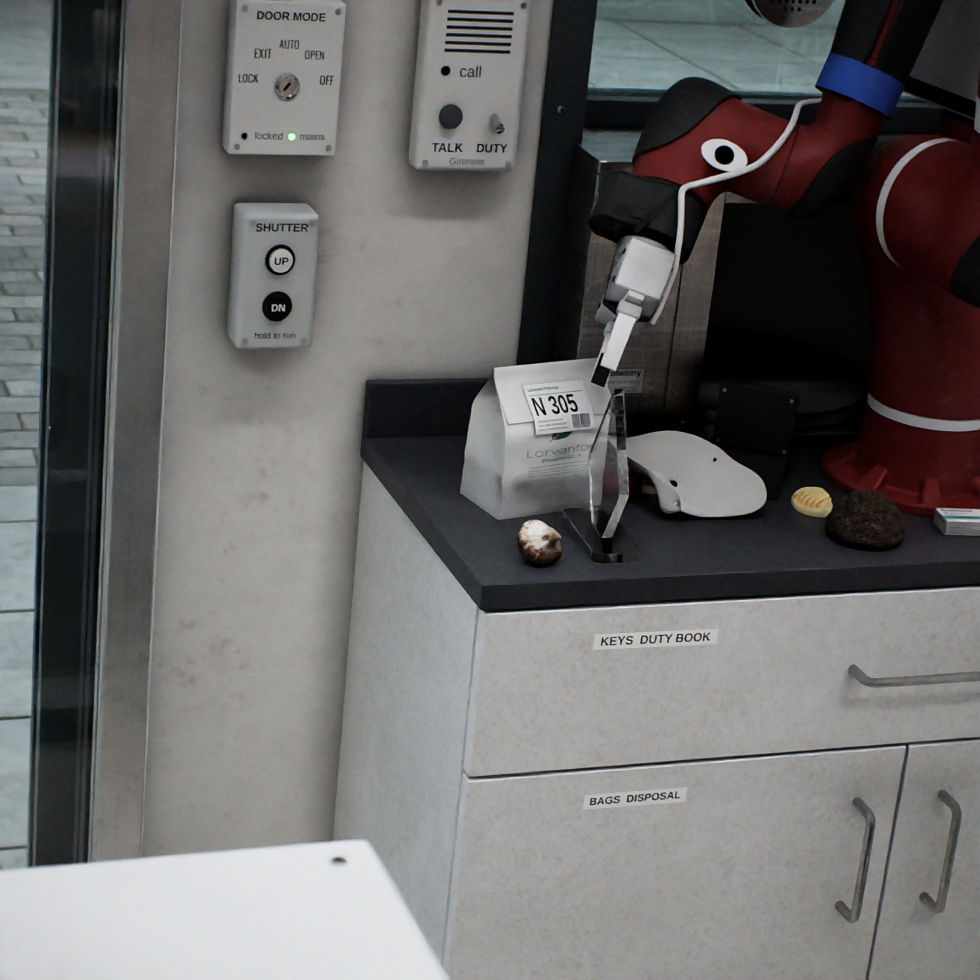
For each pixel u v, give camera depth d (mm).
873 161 2388
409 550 2426
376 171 2454
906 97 2760
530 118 2488
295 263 2408
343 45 2393
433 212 2491
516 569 2252
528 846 2336
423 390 2545
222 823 2679
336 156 2434
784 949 2492
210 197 2406
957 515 2452
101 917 909
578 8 2455
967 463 2513
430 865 2397
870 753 2433
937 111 2725
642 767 2347
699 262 2527
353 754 2641
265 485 2543
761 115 2357
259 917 920
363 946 908
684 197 2325
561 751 2307
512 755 2290
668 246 2333
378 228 2478
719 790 2387
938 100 2457
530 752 2296
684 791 2373
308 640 2629
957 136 2420
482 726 2267
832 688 2387
